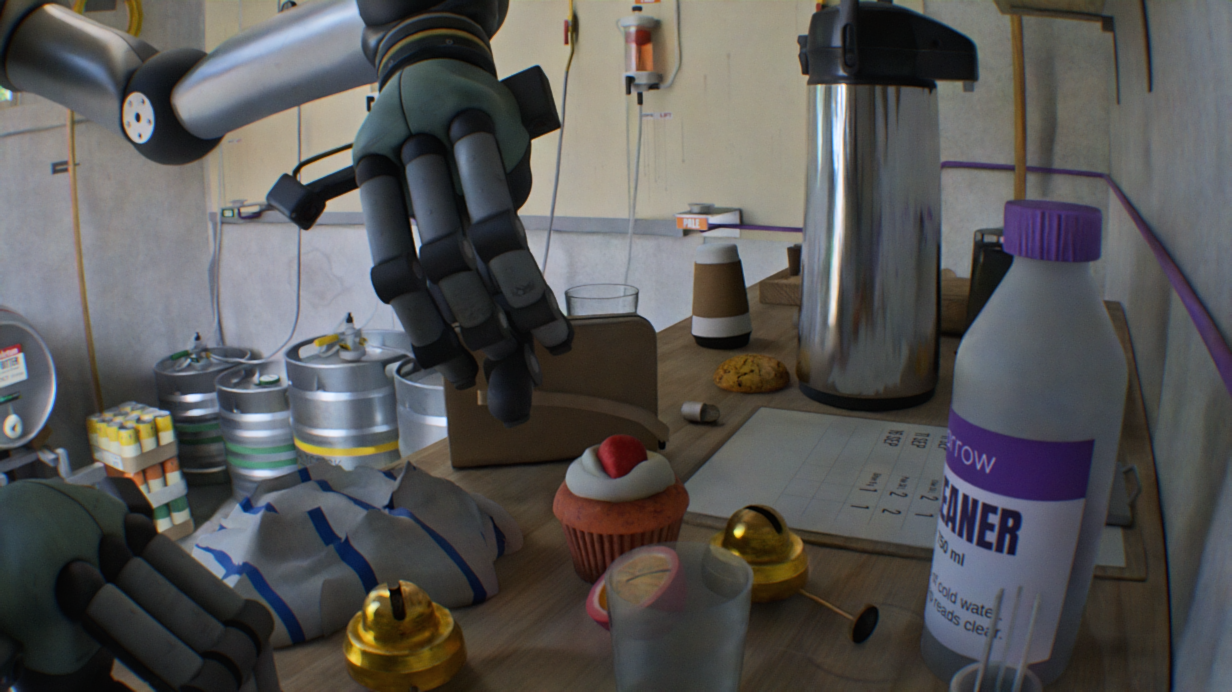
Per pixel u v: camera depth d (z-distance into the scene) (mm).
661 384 827
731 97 1952
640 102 1999
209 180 3006
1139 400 708
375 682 361
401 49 402
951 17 1677
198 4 2856
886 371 716
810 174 731
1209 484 350
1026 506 317
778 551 438
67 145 2474
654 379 632
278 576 431
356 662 364
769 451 641
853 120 683
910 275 701
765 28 1872
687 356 918
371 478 534
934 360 735
